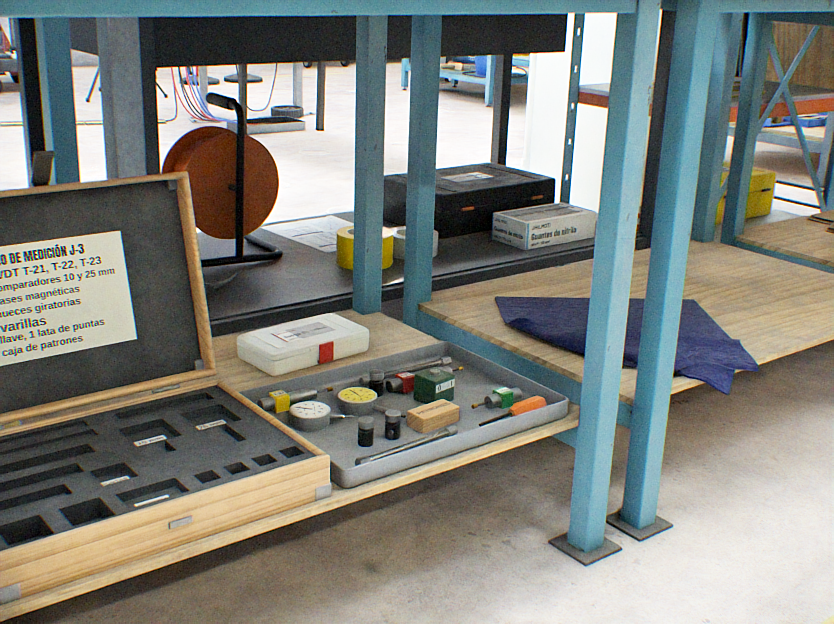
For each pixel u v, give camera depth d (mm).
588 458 1524
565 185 2951
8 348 1333
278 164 4332
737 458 1896
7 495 1159
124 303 1423
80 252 1383
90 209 1389
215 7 966
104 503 1152
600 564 1548
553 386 1741
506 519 1663
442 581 1492
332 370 1599
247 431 1332
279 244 2418
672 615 1434
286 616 1401
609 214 1407
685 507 1719
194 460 1252
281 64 8075
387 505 1692
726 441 1962
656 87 2506
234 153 2207
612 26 3305
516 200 2633
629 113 1350
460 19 2133
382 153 1856
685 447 1932
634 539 1619
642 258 2366
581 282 2174
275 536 1591
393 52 2054
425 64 1859
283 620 1393
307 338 1692
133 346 1433
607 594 1476
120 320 1420
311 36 1932
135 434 1340
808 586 1512
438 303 2011
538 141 3947
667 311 1520
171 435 1341
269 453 1277
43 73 1620
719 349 1793
